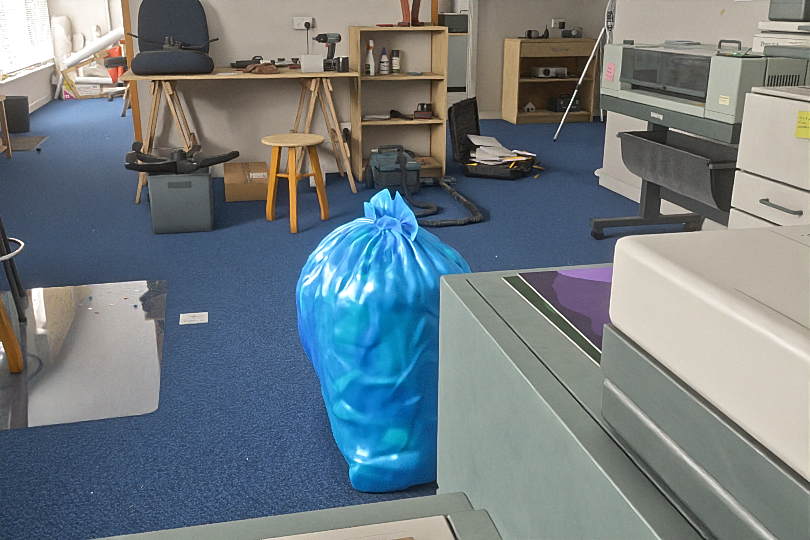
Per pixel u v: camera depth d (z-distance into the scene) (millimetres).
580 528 394
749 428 283
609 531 363
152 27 4820
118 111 8606
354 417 1894
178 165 4073
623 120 4816
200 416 2260
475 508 574
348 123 5402
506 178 5257
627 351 366
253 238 3969
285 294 3207
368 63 5107
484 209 4532
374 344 1831
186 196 4001
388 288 1800
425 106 5384
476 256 3691
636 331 356
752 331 277
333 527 330
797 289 299
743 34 3668
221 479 1961
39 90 9033
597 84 8216
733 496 297
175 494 1901
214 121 5240
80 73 9856
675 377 332
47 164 5780
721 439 299
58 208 4544
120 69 9900
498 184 5158
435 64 5337
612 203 4671
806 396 252
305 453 2075
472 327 550
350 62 5262
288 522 334
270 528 330
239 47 5131
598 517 373
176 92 5043
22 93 8242
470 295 584
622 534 350
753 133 2632
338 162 5356
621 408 375
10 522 1798
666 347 332
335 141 5259
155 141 5199
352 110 5315
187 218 4037
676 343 325
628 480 358
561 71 7757
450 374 616
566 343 502
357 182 5211
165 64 4424
